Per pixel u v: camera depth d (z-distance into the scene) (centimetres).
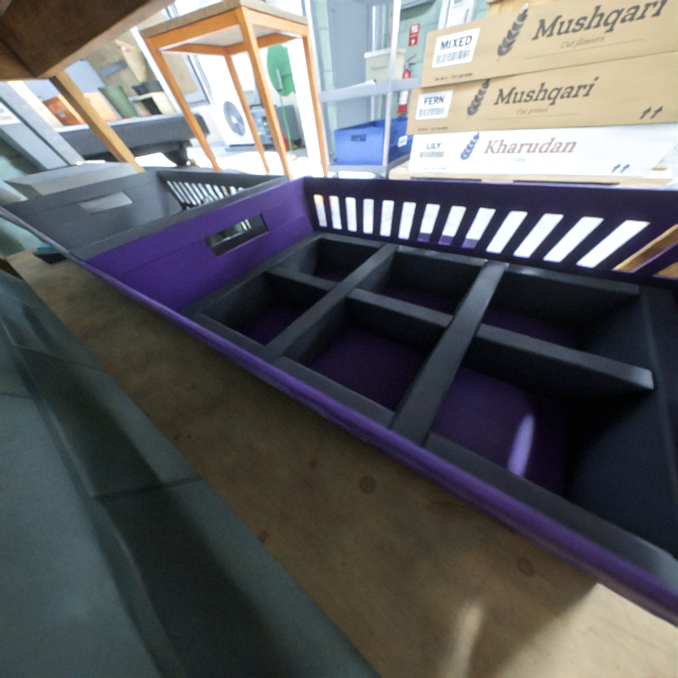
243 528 29.6
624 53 65.0
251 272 33.9
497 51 75.2
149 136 218.2
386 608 16.0
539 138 86.2
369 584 16.8
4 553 14.0
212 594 19.3
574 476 18.3
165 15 160.1
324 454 23.3
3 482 17.6
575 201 21.4
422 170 115.4
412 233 33.2
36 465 20.6
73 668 11.5
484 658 14.2
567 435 21.4
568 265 26.1
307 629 21.5
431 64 84.7
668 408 15.3
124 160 80.7
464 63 80.7
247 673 15.7
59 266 64.8
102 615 14.0
